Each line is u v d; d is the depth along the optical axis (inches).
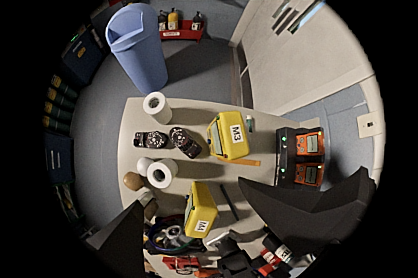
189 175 8.46
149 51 20.51
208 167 8.94
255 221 9.03
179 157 8.51
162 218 6.66
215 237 7.71
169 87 43.88
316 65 10.55
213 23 40.62
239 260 3.53
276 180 9.83
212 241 7.21
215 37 53.42
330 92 6.57
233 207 8.54
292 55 16.74
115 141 33.84
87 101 28.28
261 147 10.49
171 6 22.07
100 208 21.55
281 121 11.88
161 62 30.32
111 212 24.51
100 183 26.54
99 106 32.10
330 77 7.99
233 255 4.46
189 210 4.57
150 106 6.22
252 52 37.98
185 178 8.34
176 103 9.13
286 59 19.46
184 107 9.25
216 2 22.92
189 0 20.05
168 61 45.77
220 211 8.46
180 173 8.31
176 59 47.03
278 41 20.00
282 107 17.54
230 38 53.47
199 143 9.09
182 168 8.42
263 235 8.89
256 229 8.86
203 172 8.77
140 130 7.98
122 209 28.06
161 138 7.59
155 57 24.97
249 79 42.93
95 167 27.12
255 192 1.97
